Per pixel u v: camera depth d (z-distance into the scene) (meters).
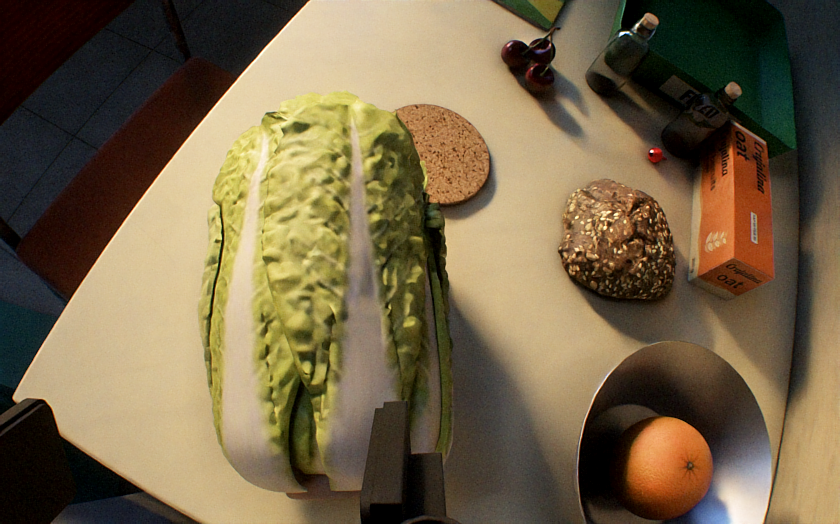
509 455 0.357
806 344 0.441
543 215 0.438
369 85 0.449
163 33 1.303
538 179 0.451
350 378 0.228
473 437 0.356
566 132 0.480
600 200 0.424
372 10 0.485
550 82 0.467
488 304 0.396
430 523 0.076
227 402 0.235
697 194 0.482
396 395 0.236
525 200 0.440
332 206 0.251
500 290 0.403
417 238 0.277
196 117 0.714
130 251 0.350
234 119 0.407
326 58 0.450
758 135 0.498
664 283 0.407
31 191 1.063
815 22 0.628
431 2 0.508
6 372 0.902
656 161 0.485
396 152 0.292
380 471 0.086
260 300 0.237
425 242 0.286
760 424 0.337
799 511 0.351
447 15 0.505
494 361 0.381
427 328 0.268
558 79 0.506
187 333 0.339
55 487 0.114
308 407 0.230
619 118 0.506
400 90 0.454
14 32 0.434
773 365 0.440
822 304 0.442
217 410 0.247
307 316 0.231
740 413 0.348
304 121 0.273
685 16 0.616
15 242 0.592
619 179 0.474
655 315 0.428
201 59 0.756
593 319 0.412
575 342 0.401
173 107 0.712
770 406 0.422
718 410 0.360
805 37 0.645
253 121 0.410
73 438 0.295
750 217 0.416
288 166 0.259
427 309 0.274
